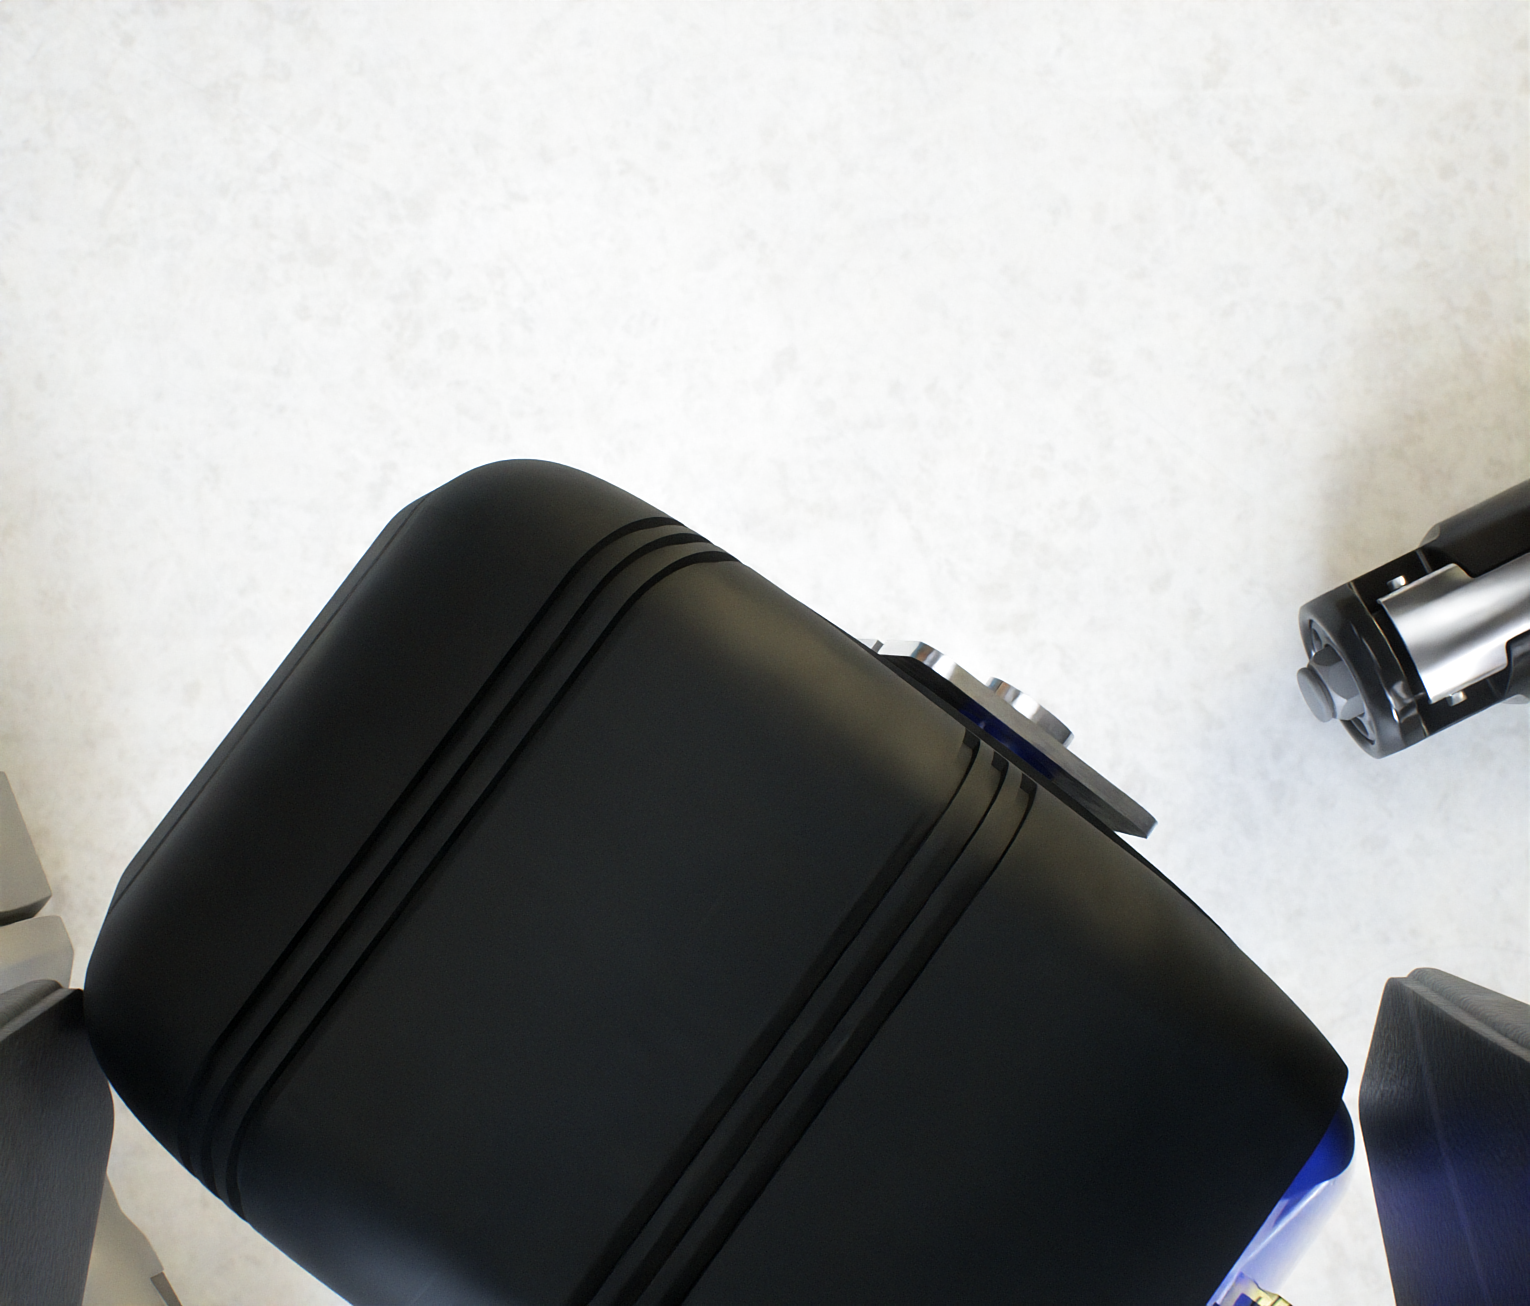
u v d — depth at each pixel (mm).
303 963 128
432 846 128
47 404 474
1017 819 132
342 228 478
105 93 479
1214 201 483
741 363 478
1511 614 443
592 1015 126
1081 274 481
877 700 130
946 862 130
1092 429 479
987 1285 130
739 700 128
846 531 476
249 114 479
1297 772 475
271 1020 128
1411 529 479
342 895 130
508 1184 126
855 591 475
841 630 138
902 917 129
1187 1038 132
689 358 478
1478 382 482
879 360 479
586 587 130
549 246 479
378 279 477
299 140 479
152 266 476
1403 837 474
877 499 477
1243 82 485
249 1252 462
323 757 133
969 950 129
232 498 473
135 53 479
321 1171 125
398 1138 125
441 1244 125
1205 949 134
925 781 129
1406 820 475
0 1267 134
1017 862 130
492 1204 125
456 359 476
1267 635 477
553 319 478
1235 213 483
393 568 140
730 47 483
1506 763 476
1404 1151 147
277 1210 127
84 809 468
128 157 478
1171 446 479
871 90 483
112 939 138
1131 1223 134
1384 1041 151
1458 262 484
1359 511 479
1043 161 483
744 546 475
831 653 130
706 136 481
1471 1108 134
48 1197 142
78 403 474
